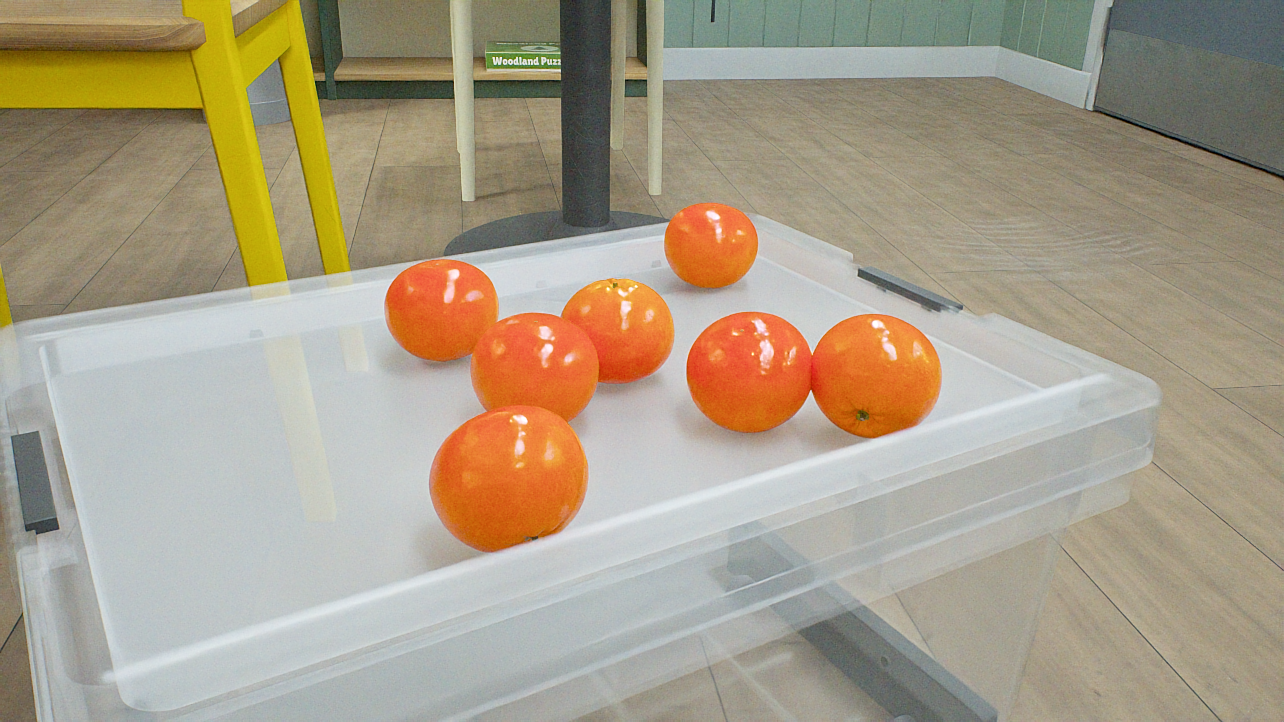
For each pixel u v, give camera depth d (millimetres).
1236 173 2360
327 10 2836
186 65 849
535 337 552
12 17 802
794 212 2024
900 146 2551
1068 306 1596
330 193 1242
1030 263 1775
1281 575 981
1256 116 2378
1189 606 935
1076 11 3035
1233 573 982
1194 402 1306
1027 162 2424
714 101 3028
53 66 836
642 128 2681
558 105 2928
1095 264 1777
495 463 434
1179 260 1803
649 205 2049
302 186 2119
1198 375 1379
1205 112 2537
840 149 2511
